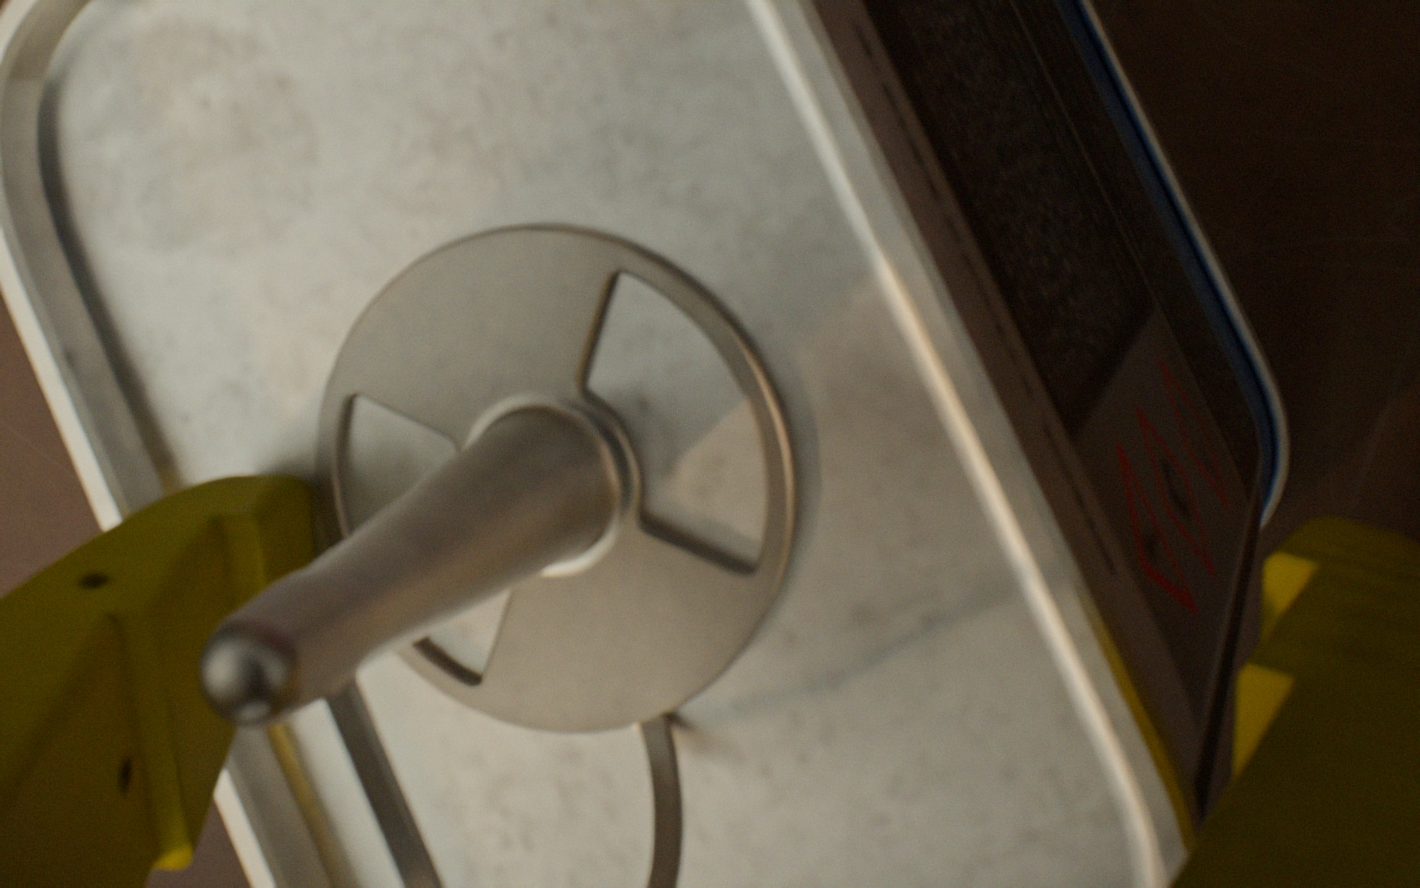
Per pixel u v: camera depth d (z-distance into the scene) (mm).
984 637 108
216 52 121
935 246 106
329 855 121
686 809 114
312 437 120
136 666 103
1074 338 134
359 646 88
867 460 110
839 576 110
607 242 113
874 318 109
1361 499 201
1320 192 201
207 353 122
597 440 113
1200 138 204
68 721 96
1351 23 199
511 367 115
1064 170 158
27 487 249
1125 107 203
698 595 112
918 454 109
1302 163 201
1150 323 161
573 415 114
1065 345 131
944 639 109
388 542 95
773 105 110
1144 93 206
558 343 114
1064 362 128
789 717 112
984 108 141
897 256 105
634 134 113
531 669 116
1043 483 104
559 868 116
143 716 104
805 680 111
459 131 116
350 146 119
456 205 117
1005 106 148
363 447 119
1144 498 131
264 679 83
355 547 94
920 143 120
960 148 129
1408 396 199
